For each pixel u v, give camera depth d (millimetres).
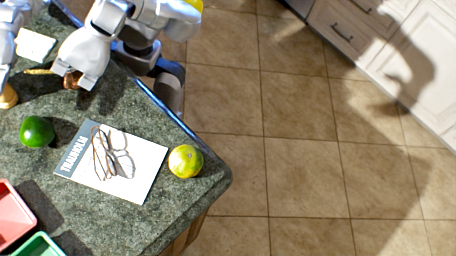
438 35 1779
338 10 2101
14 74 880
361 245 1856
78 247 747
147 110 915
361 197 1975
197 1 791
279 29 2382
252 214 1802
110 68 944
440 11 1700
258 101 2103
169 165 829
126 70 964
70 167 808
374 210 1958
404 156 2156
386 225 1935
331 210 1904
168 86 1210
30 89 872
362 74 2368
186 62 2113
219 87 2086
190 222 837
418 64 1958
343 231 1868
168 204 824
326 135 2101
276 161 1959
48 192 781
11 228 731
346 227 1881
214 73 2121
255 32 2326
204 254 1673
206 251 1680
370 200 1979
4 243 717
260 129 2024
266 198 1854
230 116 2019
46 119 849
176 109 1320
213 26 2272
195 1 787
